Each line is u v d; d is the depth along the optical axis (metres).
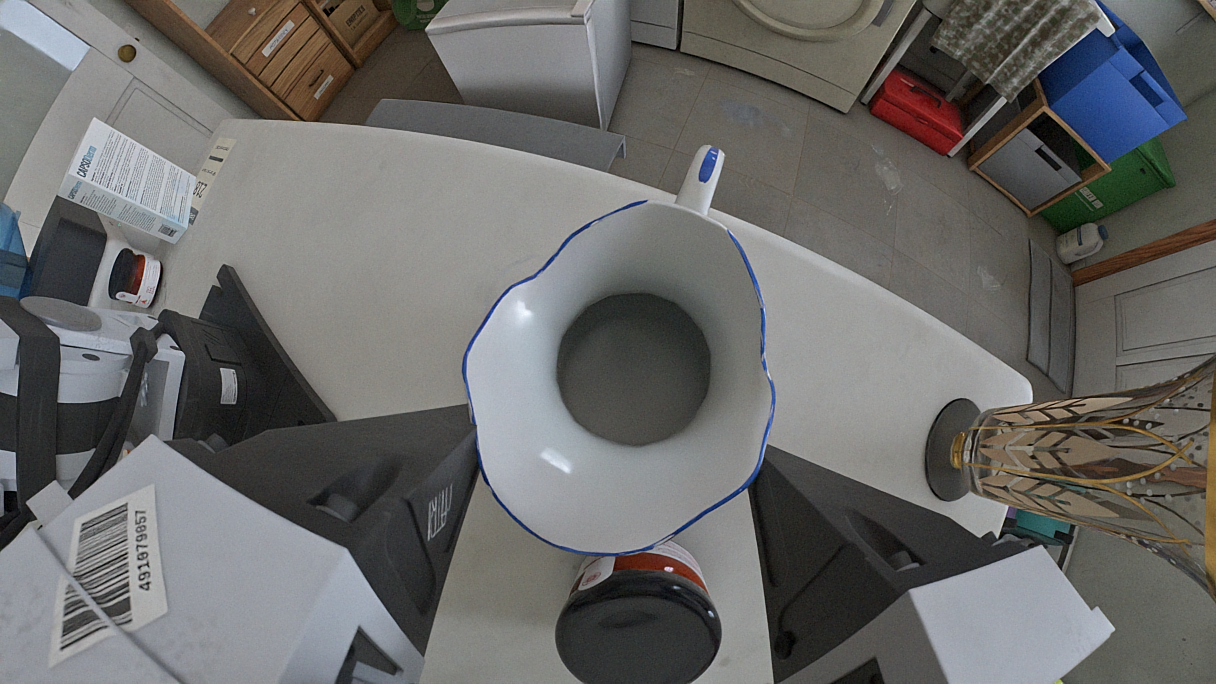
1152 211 0.480
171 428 0.113
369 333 0.195
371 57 1.385
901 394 0.169
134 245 0.341
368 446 0.054
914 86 0.948
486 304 0.192
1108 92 0.368
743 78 1.181
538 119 0.227
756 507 0.081
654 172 1.125
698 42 1.122
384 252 0.203
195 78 0.752
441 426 0.071
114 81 0.379
